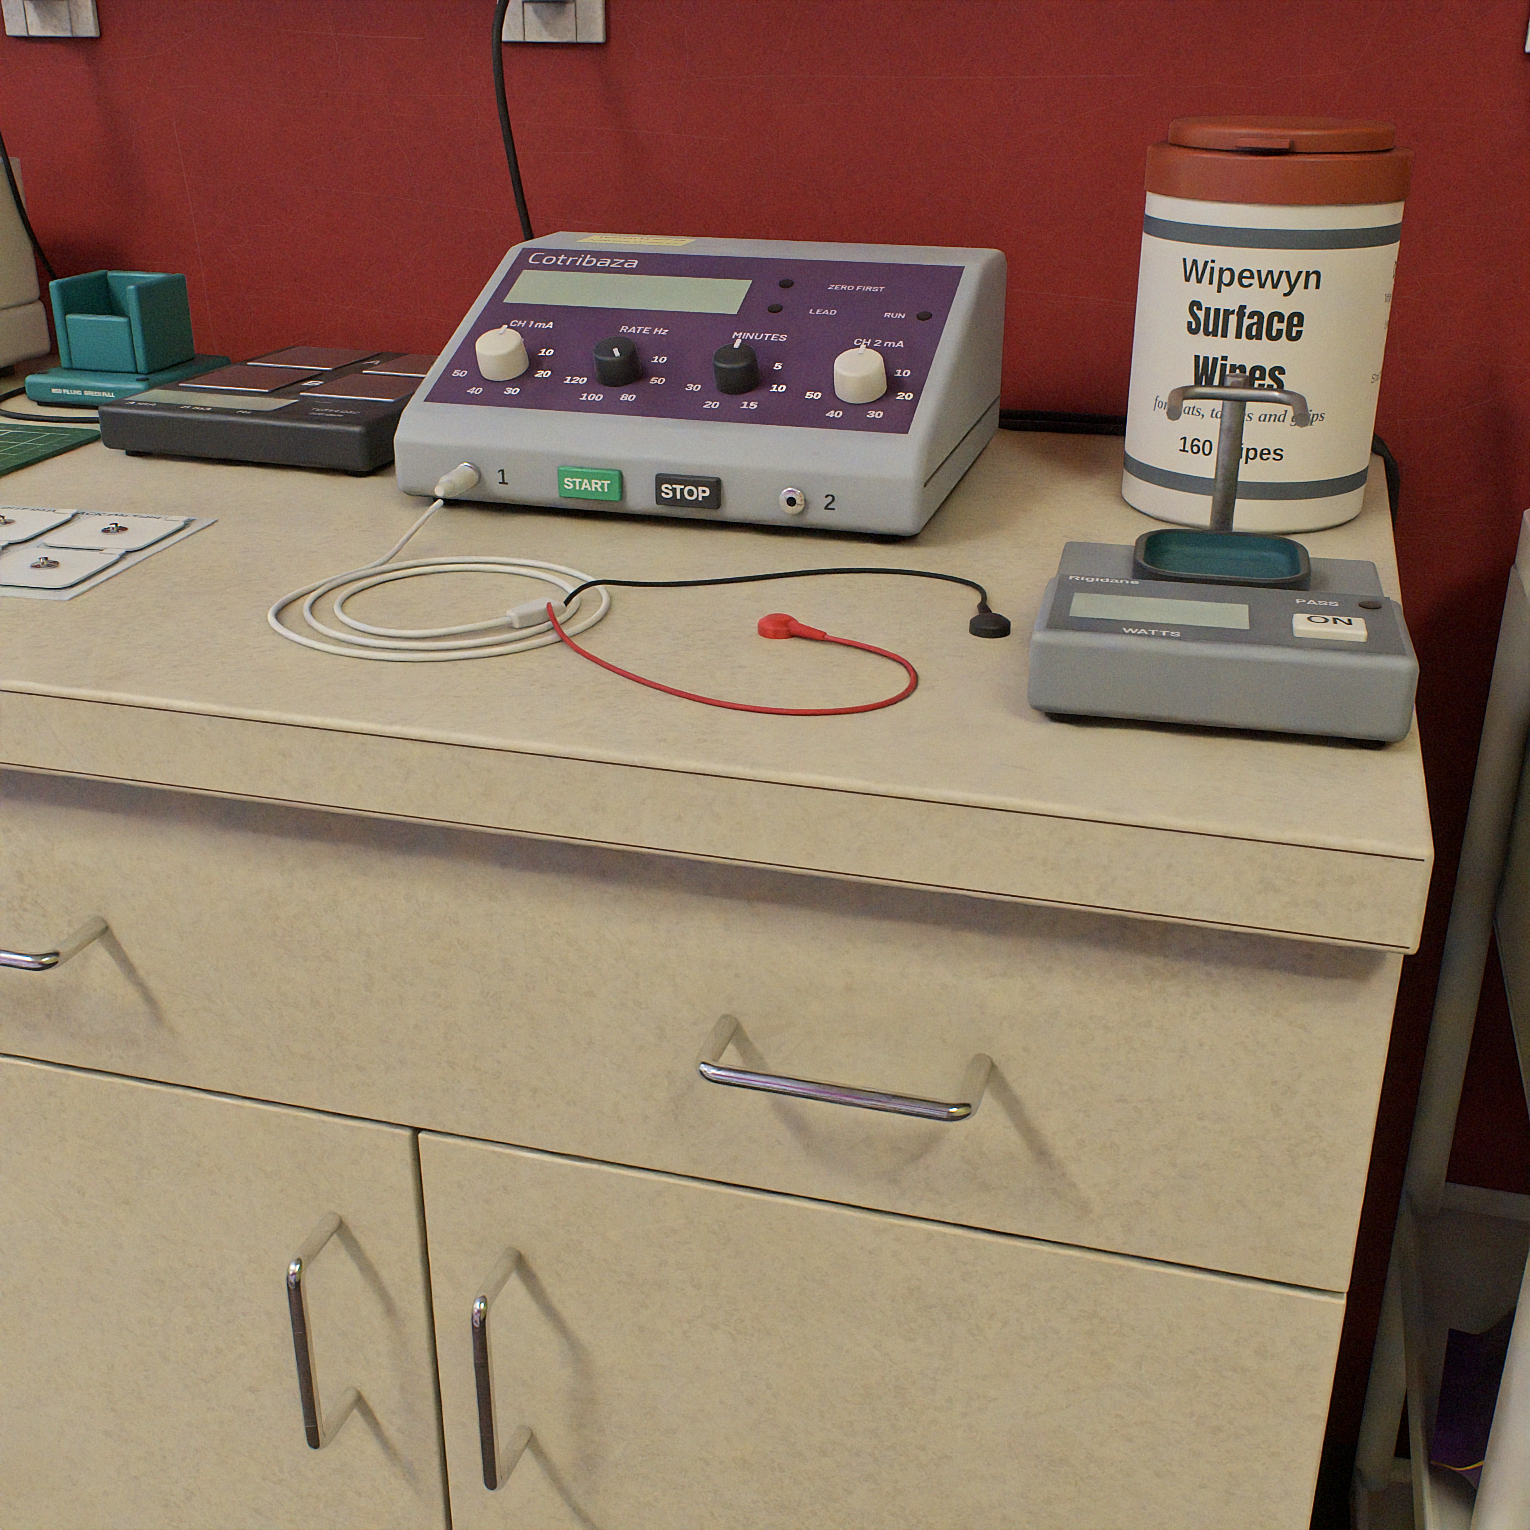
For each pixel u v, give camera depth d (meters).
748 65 1.080
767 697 0.658
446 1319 0.768
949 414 0.867
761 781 0.597
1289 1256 0.639
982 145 1.060
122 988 0.747
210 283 1.236
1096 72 1.028
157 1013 0.747
